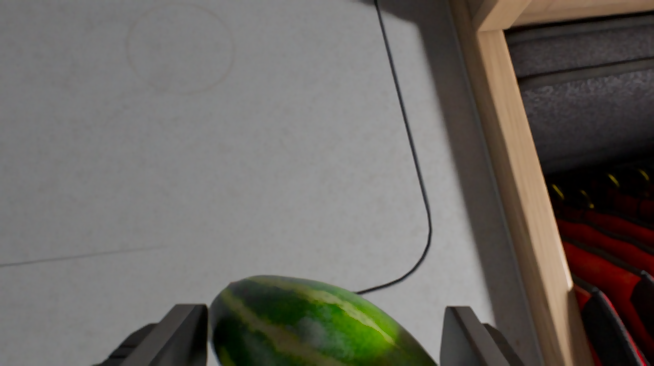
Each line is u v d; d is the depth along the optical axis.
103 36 0.207
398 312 0.221
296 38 0.230
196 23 0.218
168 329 0.091
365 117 0.232
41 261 0.187
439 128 0.242
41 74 0.198
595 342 0.220
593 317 0.219
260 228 0.211
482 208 0.240
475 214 0.239
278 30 0.228
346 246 0.219
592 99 0.324
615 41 0.308
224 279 0.203
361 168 0.227
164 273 0.198
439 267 0.229
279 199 0.215
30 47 0.199
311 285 0.112
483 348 0.096
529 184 0.228
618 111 0.377
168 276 0.198
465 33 0.241
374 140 0.231
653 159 0.835
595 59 0.302
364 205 0.225
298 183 0.218
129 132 0.203
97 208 0.195
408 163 0.234
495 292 0.235
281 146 0.219
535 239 0.224
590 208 0.484
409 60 0.244
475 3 0.225
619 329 0.210
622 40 0.310
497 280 0.236
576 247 0.315
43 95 0.197
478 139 0.246
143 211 0.199
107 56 0.206
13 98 0.194
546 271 0.222
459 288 0.230
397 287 0.222
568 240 0.328
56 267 0.188
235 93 0.218
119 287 0.192
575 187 0.770
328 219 0.219
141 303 0.194
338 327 0.098
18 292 0.183
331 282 0.215
